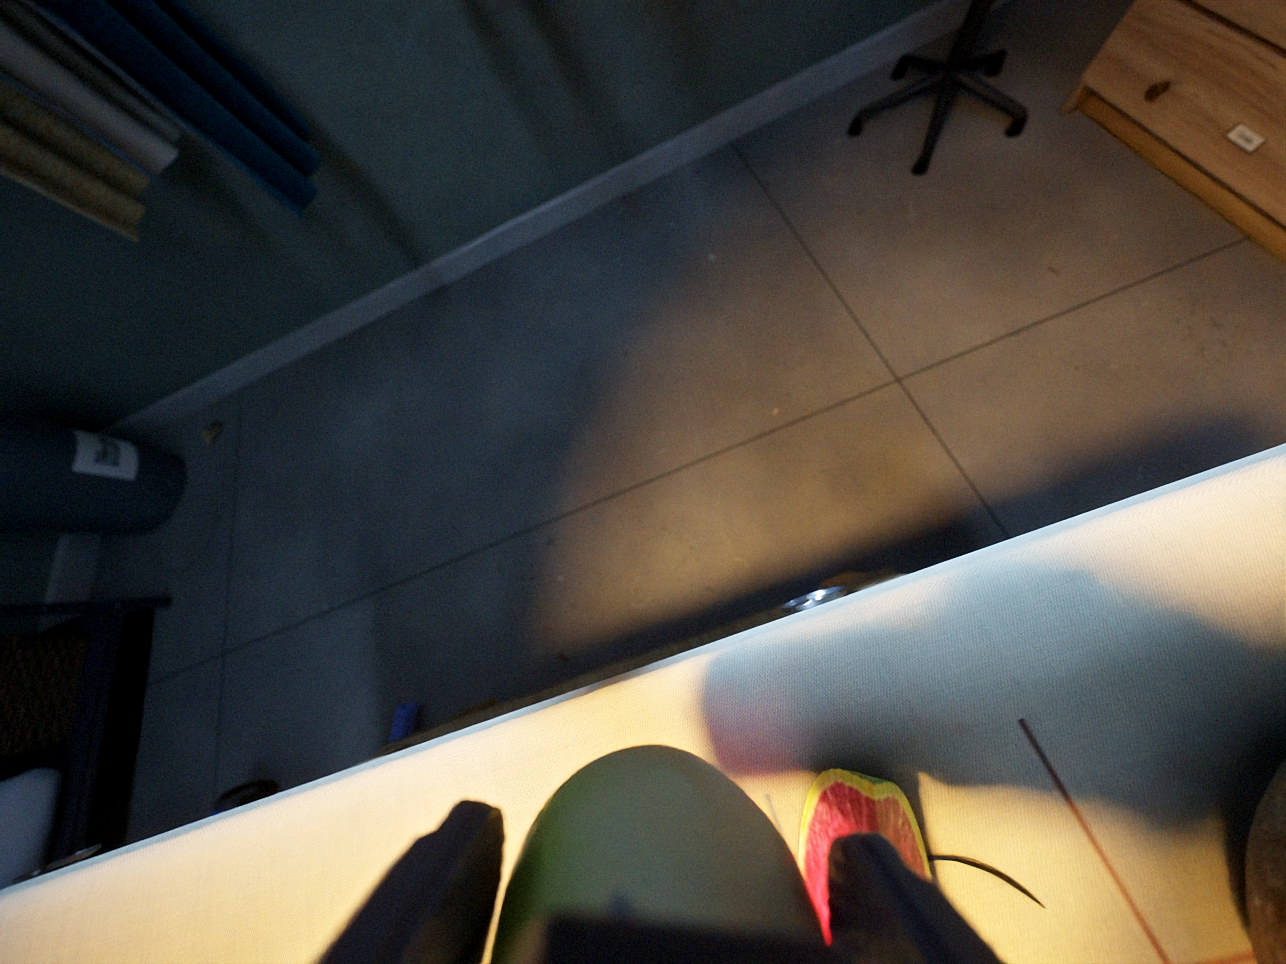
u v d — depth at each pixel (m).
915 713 0.152
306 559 1.341
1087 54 1.201
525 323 1.424
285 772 1.128
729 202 1.365
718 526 1.042
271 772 1.138
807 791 0.153
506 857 0.171
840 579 0.845
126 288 1.248
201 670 1.308
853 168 1.282
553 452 1.233
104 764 1.288
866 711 0.156
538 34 1.037
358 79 1.002
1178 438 0.861
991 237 1.100
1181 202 1.006
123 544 1.589
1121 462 0.873
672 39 1.139
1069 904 0.128
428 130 1.142
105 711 1.200
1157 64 0.932
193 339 1.468
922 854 0.133
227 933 0.190
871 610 0.169
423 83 1.049
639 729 0.173
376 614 1.211
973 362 1.011
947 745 0.147
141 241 1.153
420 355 1.505
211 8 0.836
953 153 1.209
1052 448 0.912
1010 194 1.125
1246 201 0.930
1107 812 0.132
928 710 0.152
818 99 1.408
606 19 1.055
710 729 0.167
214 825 0.218
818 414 1.068
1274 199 0.850
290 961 0.179
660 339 1.263
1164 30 0.901
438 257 1.496
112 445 1.455
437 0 0.929
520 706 0.745
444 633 1.138
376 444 1.422
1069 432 0.914
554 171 1.356
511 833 0.173
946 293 1.083
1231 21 0.825
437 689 1.093
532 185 1.374
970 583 0.162
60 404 1.525
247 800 1.054
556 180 1.385
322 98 1.012
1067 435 0.913
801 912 0.082
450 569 1.196
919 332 1.068
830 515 0.984
